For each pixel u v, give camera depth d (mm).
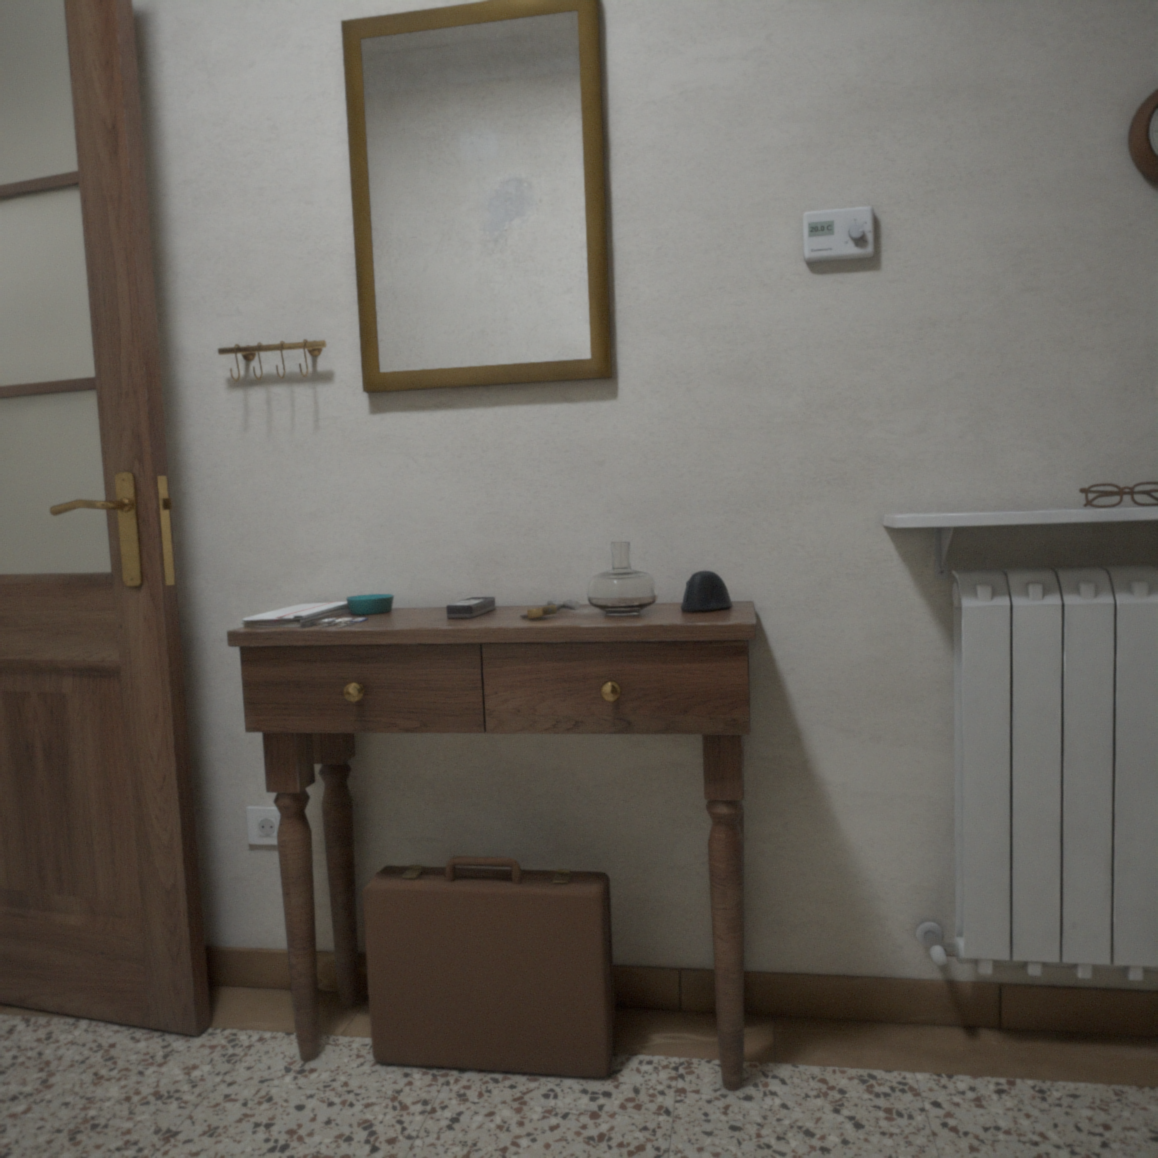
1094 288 1567
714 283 1670
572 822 1807
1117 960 1555
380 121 1721
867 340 1635
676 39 1643
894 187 1605
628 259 1691
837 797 1717
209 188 1814
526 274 1701
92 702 1764
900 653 1674
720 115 1642
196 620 1903
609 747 1781
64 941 1839
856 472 1658
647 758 1770
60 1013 1875
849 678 1693
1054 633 1525
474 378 1730
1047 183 1564
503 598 1789
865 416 1647
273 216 1797
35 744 1818
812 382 1657
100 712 1761
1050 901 1564
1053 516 1461
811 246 1617
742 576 1709
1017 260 1583
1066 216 1564
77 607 1749
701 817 1763
